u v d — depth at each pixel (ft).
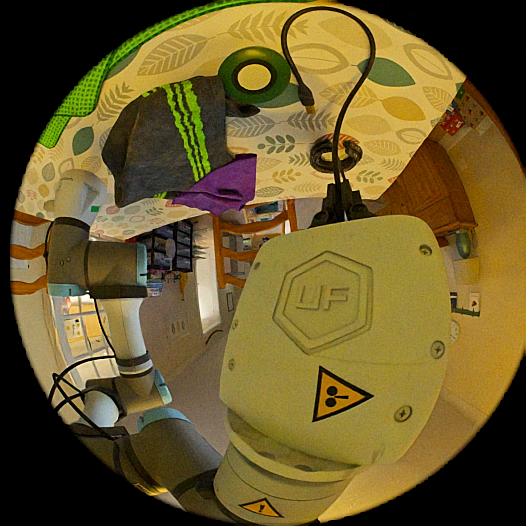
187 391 4.272
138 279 0.645
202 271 12.929
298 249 0.246
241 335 0.209
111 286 0.486
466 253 1.693
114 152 0.264
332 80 0.253
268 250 0.294
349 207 0.318
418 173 2.325
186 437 0.176
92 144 0.205
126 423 1.339
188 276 8.403
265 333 0.187
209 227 8.363
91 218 0.447
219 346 9.405
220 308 12.385
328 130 0.508
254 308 0.226
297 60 0.189
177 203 0.977
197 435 0.210
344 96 0.314
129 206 0.814
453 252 2.428
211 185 0.696
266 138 0.561
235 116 0.380
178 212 1.128
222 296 13.178
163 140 0.316
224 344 9.789
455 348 1.893
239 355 0.189
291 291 0.208
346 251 0.191
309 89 0.291
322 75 0.239
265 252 0.296
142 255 0.669
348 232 0.208
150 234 4.344
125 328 0.515
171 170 0.479
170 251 5.057
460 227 1.556
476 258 1.392
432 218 2.274
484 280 1.296
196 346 7.837
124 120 0.198
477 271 1.381
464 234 1.707
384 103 0.289
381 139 0.498
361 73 0.191
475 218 1.468
